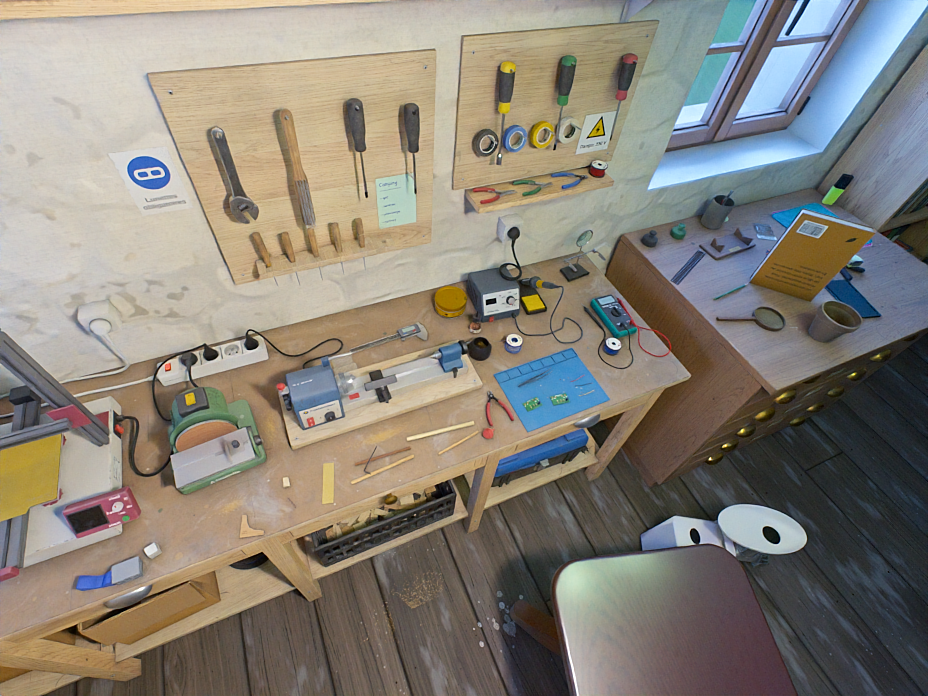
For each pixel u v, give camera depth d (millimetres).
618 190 1550
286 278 1276
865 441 2241
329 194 1118
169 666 1515
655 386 1351
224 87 869
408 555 1775
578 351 1412
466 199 1319
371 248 1231
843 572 1854
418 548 1793
